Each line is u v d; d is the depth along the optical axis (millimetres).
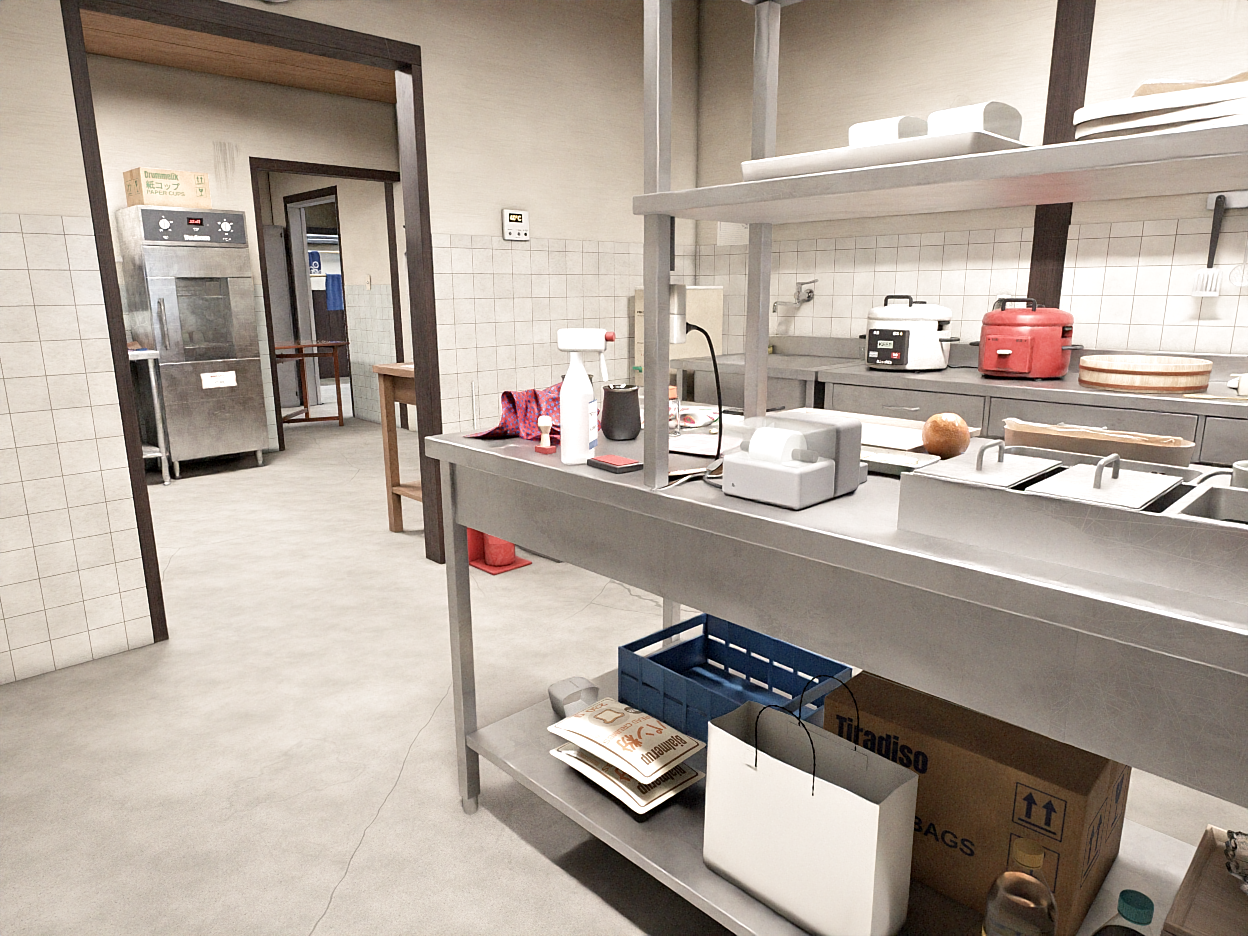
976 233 3174
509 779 1909
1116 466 894
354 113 5842
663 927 1464
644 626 2768
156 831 1734
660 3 1036
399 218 6258
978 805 1200
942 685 917
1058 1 2846
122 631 2590
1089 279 2917
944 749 1223
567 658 2532
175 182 4778
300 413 6977
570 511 1355
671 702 1723
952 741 1223
